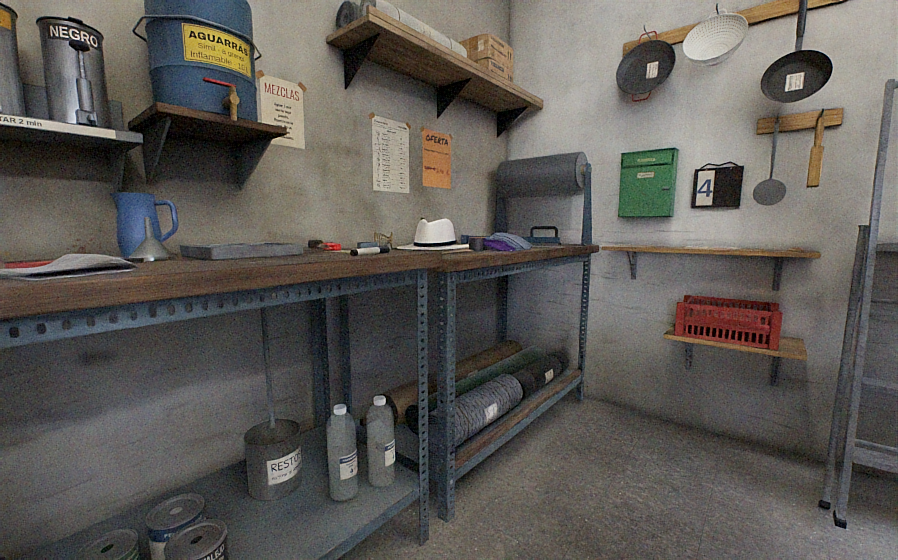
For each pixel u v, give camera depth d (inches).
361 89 59.83
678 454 65.14
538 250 60.29
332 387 60.94
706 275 70.24
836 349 60.34
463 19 76.54
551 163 76.76
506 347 86.28
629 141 75.90
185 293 23.99
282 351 53.95
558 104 84.02
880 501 53.46
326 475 47.16
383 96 63.22
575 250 71.38
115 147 35.85
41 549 35.85
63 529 37.75
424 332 43.32
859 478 58.57
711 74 66.47
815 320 61.53
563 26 81.43
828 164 58.63
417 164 70.62
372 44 52.81
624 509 52.40
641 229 76.33
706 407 72.51
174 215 37.64
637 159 72.21
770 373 65.89
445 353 46.98
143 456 42.38
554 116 84.89
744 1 62.65
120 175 36.13
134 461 41.78
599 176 80.29
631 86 70.96
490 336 95.07
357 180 60.91
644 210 72.48
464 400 58.14
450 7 73.35
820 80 55.56
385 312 68.08
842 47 56.27
